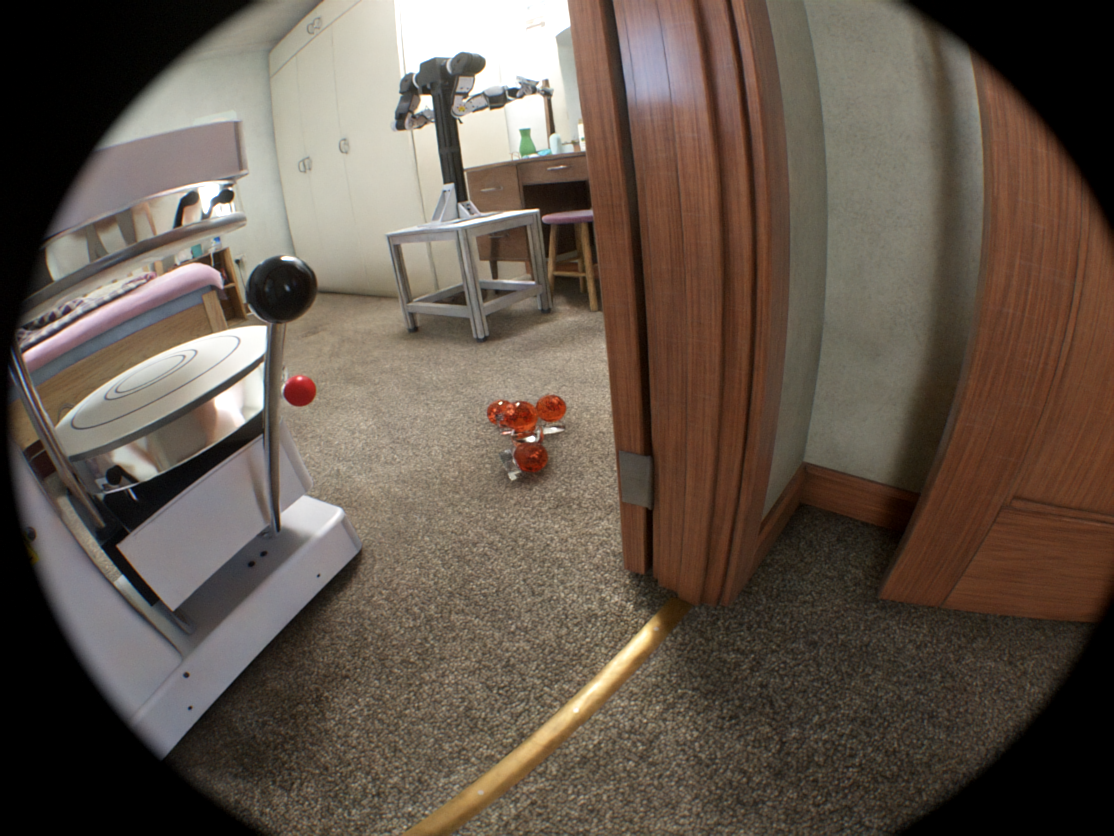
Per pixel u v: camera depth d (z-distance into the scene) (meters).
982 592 0.512
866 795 0.343
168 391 0.479
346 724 0.506
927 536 0.523
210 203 0.434
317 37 1.885
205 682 0.482
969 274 0.501
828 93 0.485
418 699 0.555
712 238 0.400
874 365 0.665
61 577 0.306
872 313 0.629
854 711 0.463
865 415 0.713
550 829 0.374
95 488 0.403
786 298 0.456
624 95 0.395
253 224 2.913
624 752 0.472
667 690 0.552
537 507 0.926
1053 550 0.422
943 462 0.469
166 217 0.371
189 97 2.002
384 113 1.922
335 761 0.446
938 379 0.604
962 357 0.563
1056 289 0.307
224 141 0.436
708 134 0.346
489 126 2.219
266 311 0.309
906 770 0.355
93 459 0.385
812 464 0.818
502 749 0.484
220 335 0.706
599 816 0.389
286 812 0.351
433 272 2.320
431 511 0.936
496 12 1.870
